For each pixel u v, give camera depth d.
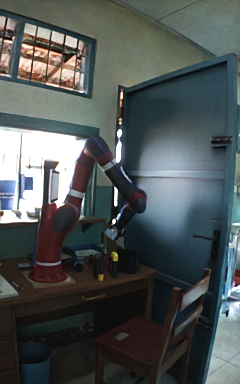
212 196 1.531
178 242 1.737
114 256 1.504
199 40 2.637
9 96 1.642
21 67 3.148
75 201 1.549
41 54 2.899
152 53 2.355
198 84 1.598
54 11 1.745
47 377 1.472
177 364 1.694
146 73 2.330
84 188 1.566
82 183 1.551
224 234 1.420
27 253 1.817
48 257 1.352
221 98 1.467
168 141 1.815
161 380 1.642
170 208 1.799
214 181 1.520
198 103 1.604
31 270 1.540
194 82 1.623
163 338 1.133
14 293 1.160
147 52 2.317
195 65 1.565
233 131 1.377
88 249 2.068
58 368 1.709
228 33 2.409
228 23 2.231
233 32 2.374
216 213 1.507
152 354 1.254
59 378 1.603
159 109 1.883
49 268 1.359
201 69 1.552
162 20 2.310
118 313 1.952
